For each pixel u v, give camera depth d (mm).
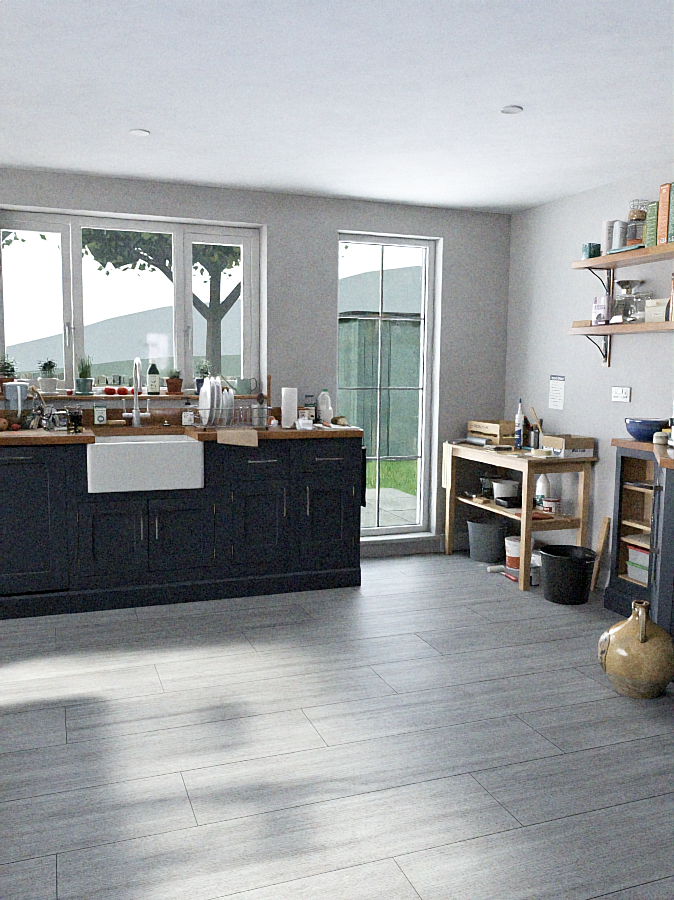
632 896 1873
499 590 4437
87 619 3856
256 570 4285
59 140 3642
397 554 5250
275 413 4825
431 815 2202
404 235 5043
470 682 3136
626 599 3979
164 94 3005
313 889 1886
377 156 3858
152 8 2280
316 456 4337
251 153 3829
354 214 4885
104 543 3991
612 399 4367
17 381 4364
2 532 3814
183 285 4739
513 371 5304
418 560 5105
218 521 4180
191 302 4779
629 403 4252
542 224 4949
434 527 5343
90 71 2777
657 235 3762
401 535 5302
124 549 4030
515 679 3171
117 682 3097
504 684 3120
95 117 3295
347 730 2711
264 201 4677
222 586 4206
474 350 5289
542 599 4273
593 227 4490
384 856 2016
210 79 2842
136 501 4016
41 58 2663
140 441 4386
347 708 2885
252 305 4901
